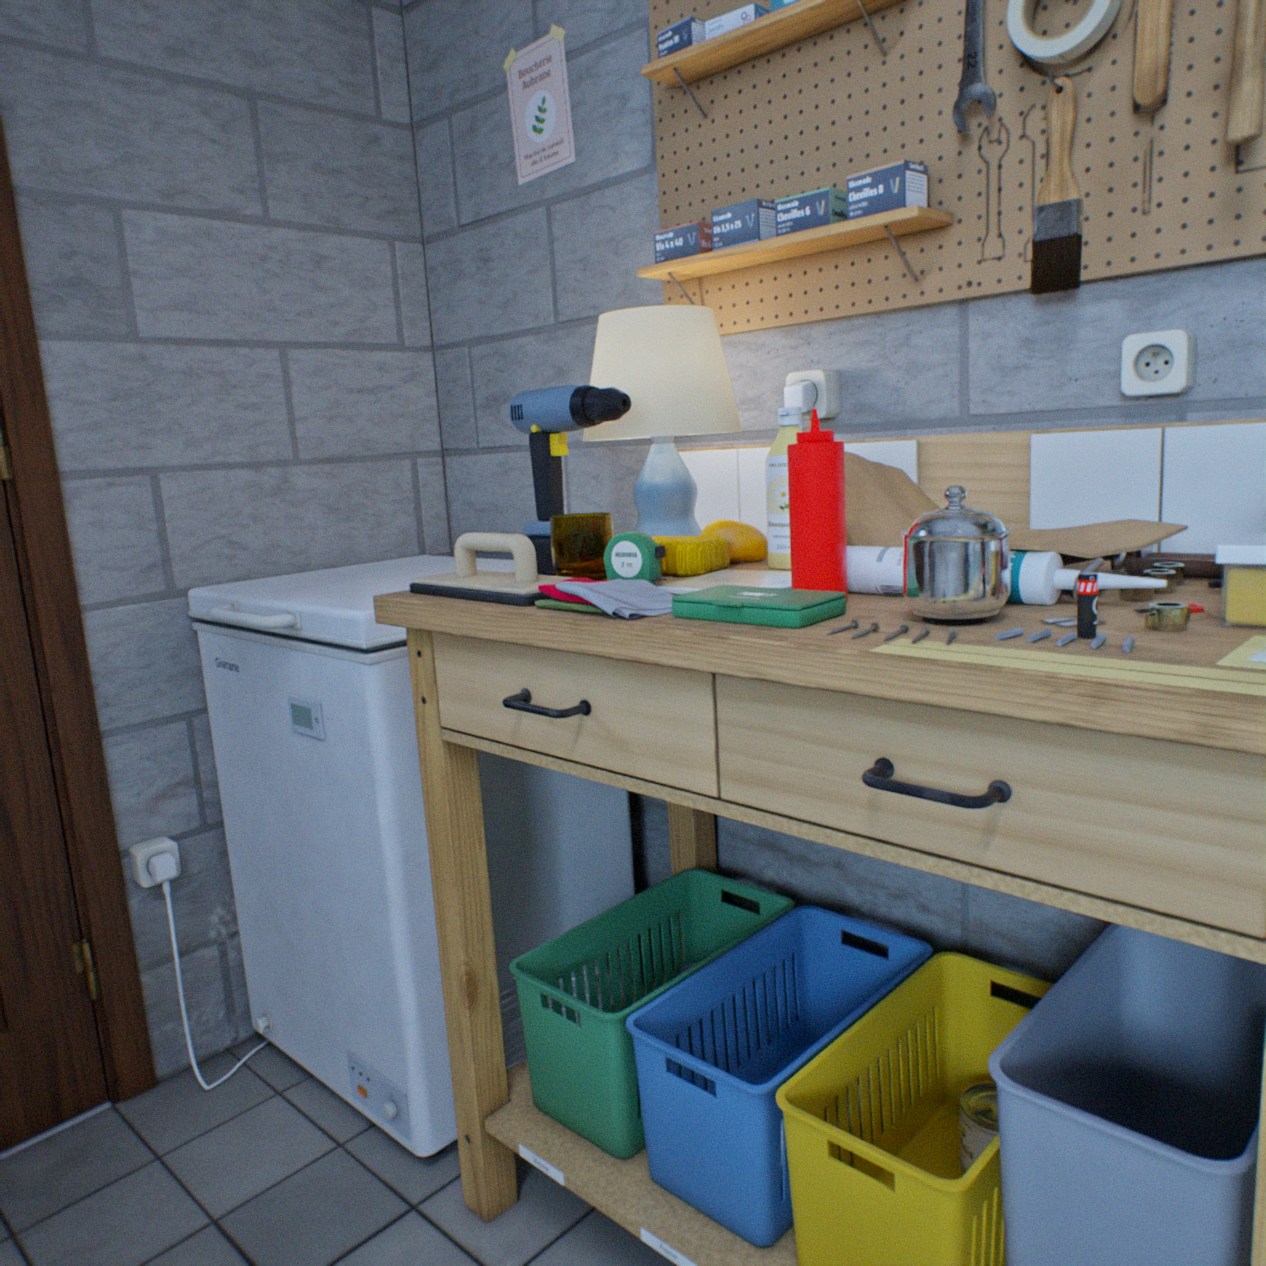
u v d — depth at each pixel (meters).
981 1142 1.158
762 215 1.328
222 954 1.802
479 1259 1.312
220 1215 1.416
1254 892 0.630
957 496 0.836
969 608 0.820
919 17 1.202
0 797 1.523
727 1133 1.094
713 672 0.871
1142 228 1.075
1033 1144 0.847
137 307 1.608
